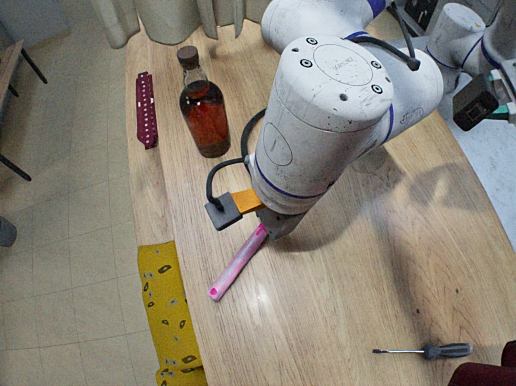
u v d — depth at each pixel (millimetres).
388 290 498
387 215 560
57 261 1452
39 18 2111
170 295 635
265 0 614
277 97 232
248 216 570
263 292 508
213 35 662
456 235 534
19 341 1240
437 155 615
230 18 681
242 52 772
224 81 725
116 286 1395
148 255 705
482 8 1310
